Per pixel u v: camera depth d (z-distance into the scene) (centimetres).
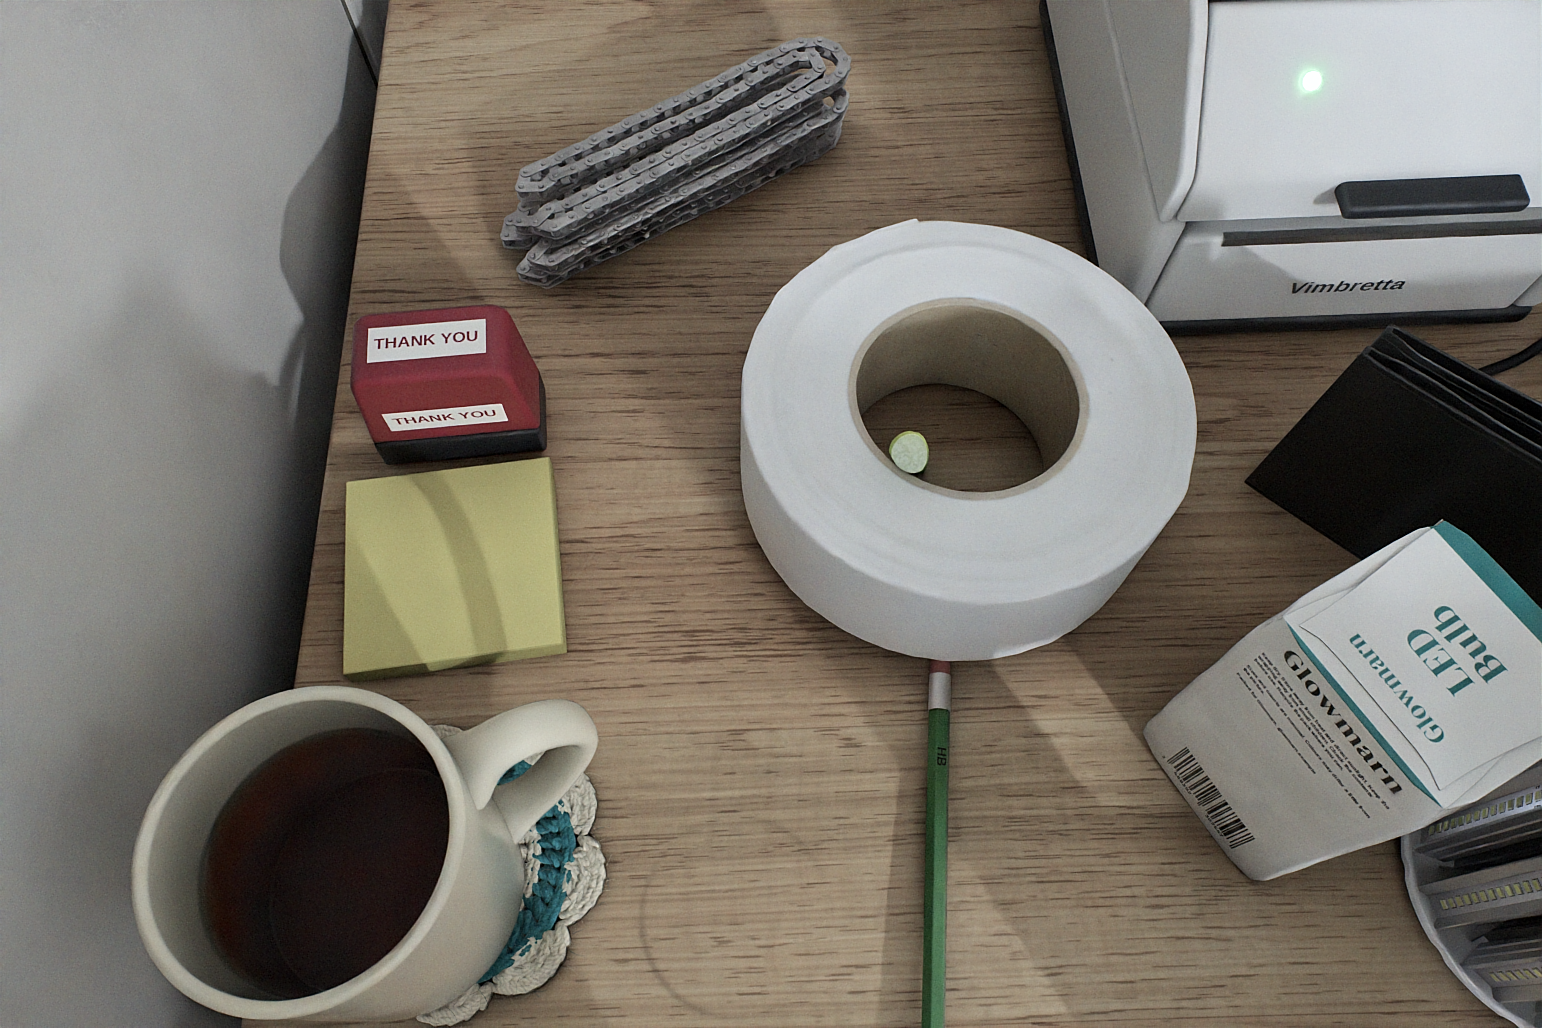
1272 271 42.5
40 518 30.4
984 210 49.5
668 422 44.9
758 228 49.1
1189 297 43.8
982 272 41.4
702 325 46.9
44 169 31.2
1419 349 36.2
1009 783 38.8
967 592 35.4
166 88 38.0
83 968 31.8
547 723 30.9
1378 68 37.0
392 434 41.5
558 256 45.6
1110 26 44.2
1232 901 37.2
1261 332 46.8
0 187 29.3
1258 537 42.8
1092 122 46.4
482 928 32.0
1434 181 38.2
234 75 43.3
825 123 48.7
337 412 45.1
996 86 52.7
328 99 53.2
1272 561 42.4
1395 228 40.8
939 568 35.8
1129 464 37.8
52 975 30.4
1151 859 37.8
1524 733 27.7
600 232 46.0
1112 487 37.3
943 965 35.4
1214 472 44.0
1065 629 39.8
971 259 41.7
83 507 32.3
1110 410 38.7
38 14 31.3
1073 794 38.7
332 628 41.2
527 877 37.0
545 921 36.5
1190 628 41.3
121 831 33.7
